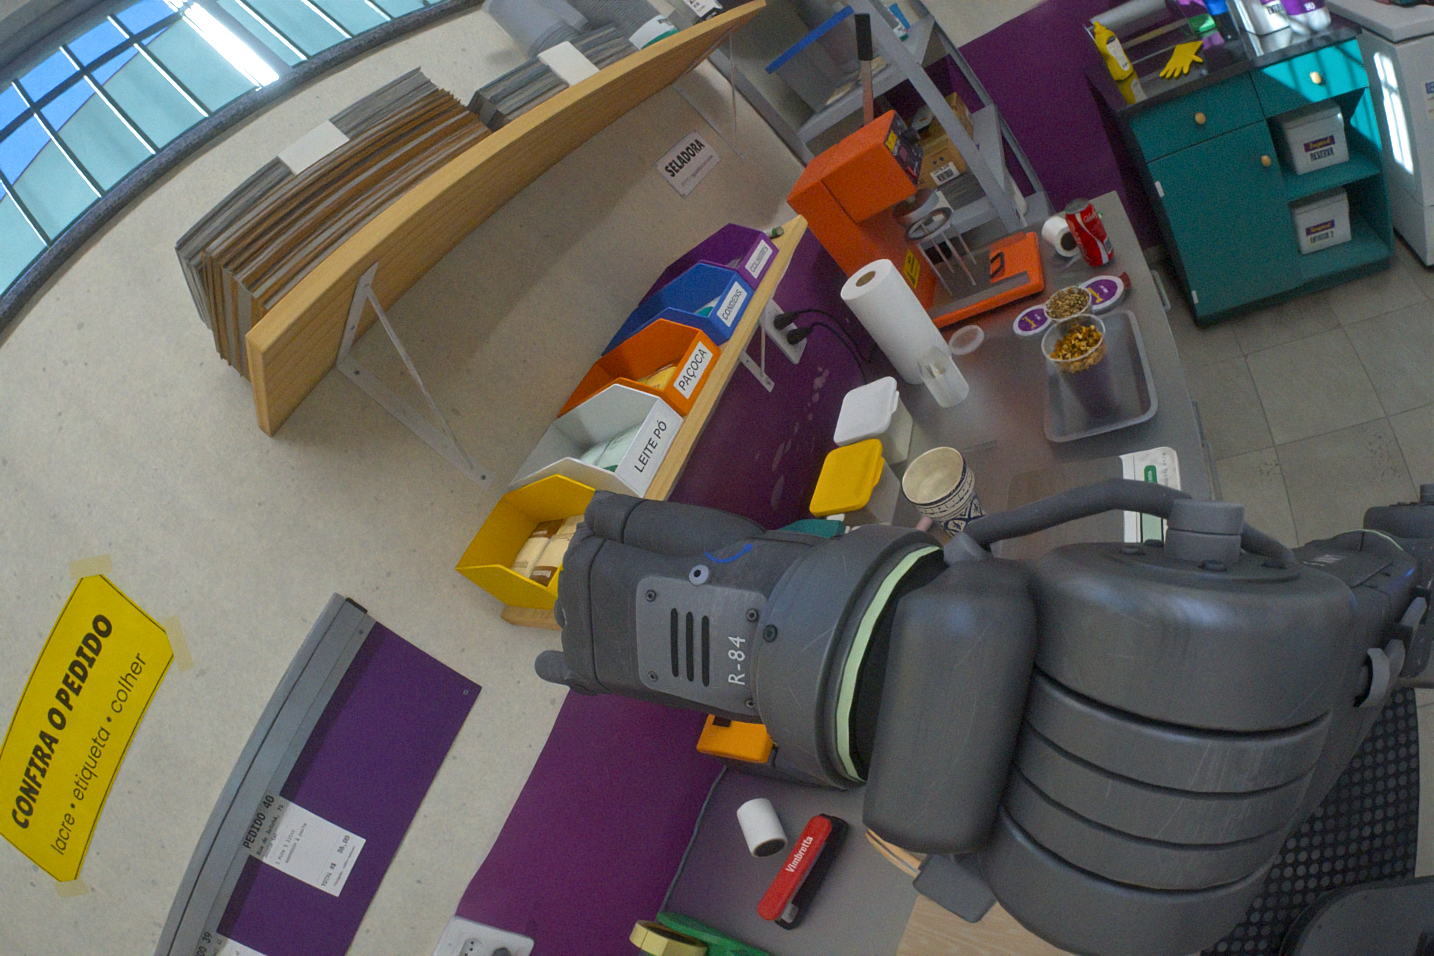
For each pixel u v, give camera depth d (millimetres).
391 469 564
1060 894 61
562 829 591
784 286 1091
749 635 134
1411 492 599
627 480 525
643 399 582
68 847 225
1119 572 69
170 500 401
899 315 922
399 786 487
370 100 397
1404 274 729
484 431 644
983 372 893
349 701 479
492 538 613
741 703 138
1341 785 481
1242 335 1263
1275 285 1104
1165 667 56
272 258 324
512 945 499
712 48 960
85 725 287
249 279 311
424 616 556
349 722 474
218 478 439
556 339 733
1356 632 53
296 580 475
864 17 797
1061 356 624
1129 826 55
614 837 630
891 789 89
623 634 157
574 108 541
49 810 225
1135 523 503
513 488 636
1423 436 598
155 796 318
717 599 140
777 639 117
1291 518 899
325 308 363
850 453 866
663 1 1080
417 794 497
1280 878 479
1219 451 1175
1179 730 54
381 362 575
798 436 1017
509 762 575
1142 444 574
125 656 337
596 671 165
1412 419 642
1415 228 616
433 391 611
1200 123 918
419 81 428
